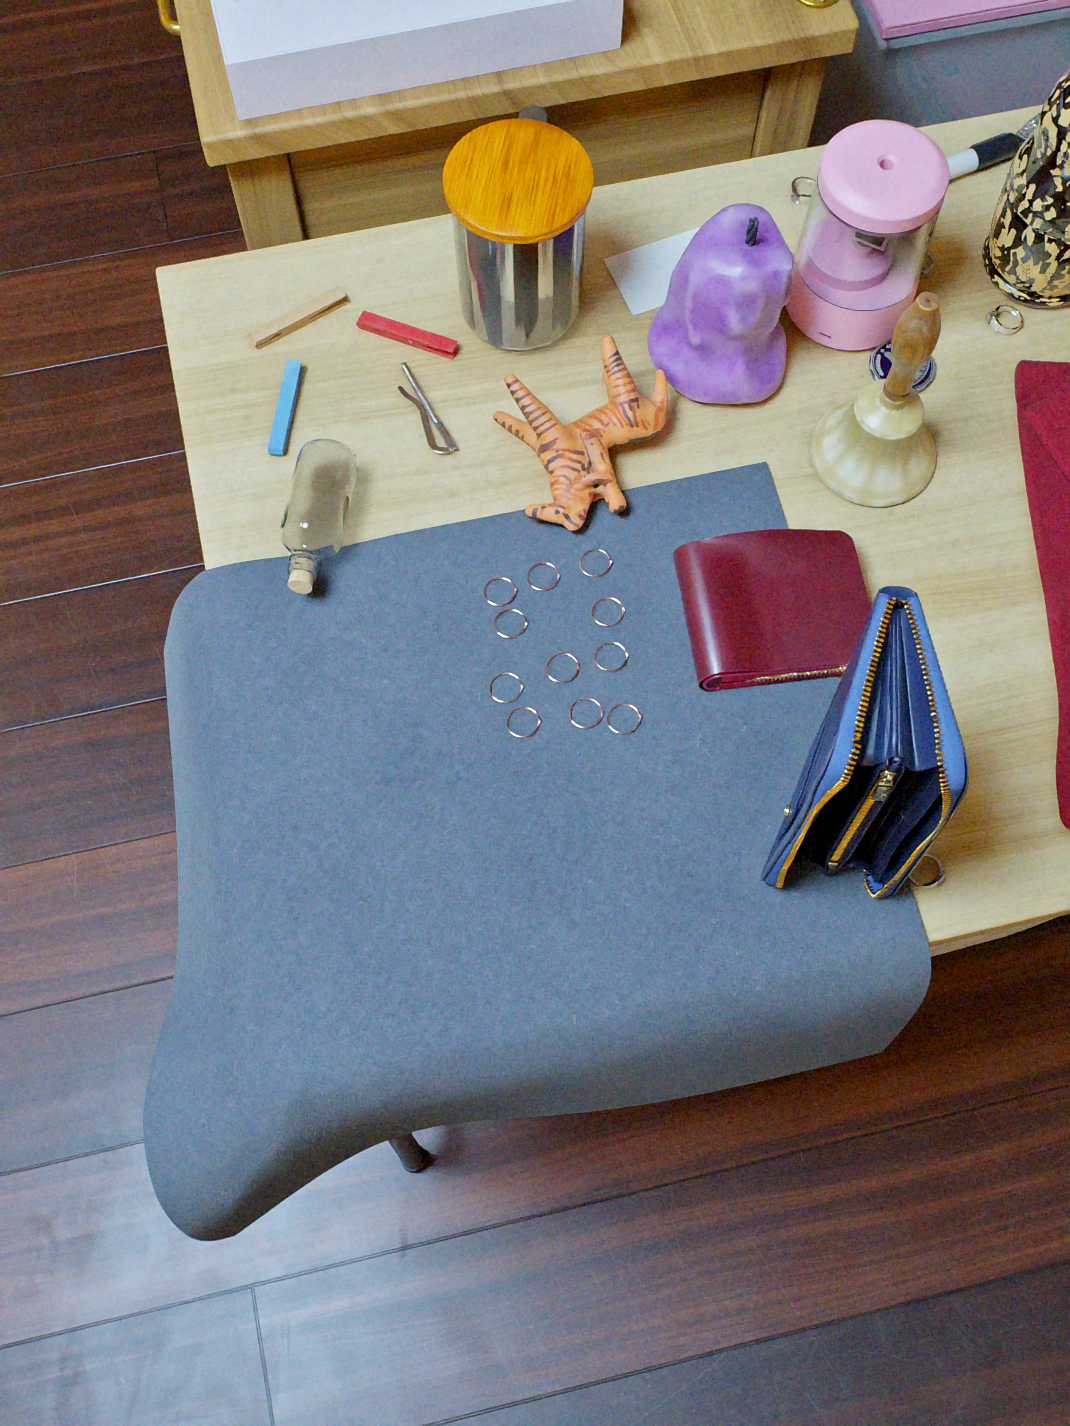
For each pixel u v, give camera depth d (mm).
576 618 940
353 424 1000
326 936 857
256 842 883
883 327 1001
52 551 1781
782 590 924
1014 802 897
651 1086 957
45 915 1609
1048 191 946
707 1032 868
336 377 1015
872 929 861
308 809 889
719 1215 1491
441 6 1025
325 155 1111
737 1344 1445
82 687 1713
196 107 1056
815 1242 1481
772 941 857
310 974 849
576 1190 1500
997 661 933
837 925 861
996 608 947
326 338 1027
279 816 887
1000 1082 1541
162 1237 1483
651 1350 1443
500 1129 1523
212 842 904
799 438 996
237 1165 859
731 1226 1487
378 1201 1496
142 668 1722
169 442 1840
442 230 1063
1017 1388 1430
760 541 929
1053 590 943
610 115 1141
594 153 1173
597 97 1092
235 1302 1459
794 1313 1456
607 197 1075
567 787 896
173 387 1871
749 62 1094
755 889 871
